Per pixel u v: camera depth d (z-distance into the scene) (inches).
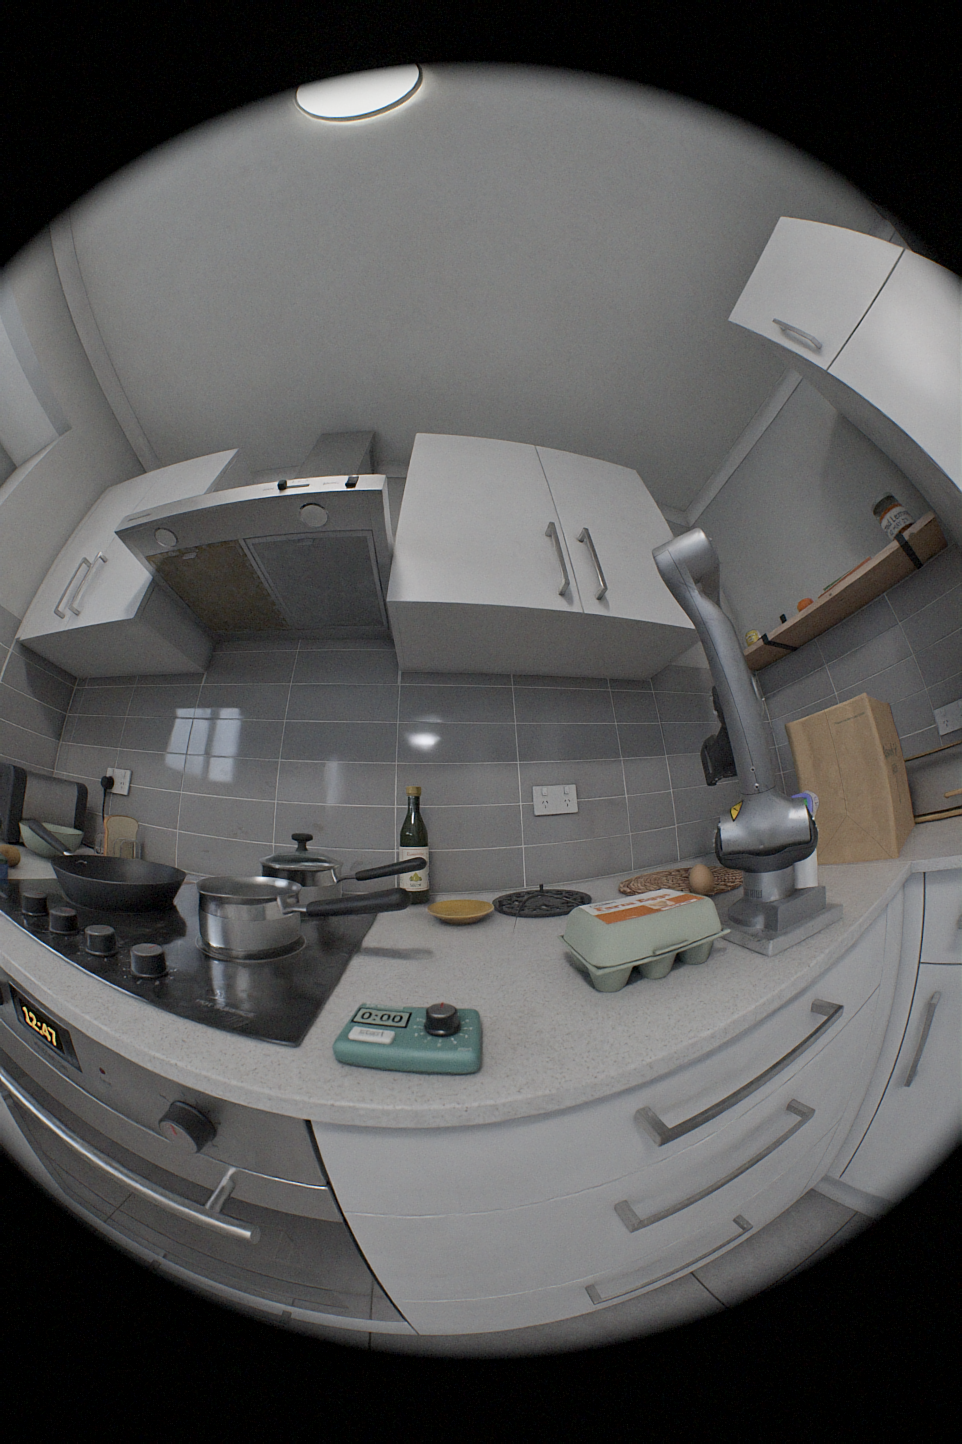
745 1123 3.74
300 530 19.43
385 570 24.48
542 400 34.79
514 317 23.19
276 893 14.85
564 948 13.20
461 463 29.22
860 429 14.39
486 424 38.86
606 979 8.58
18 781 11.35
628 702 35.95
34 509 13.12
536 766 31.87
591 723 34.39
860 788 12.92
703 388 28.10
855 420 13.02
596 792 31.75
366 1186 2.79
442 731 31.79
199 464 26.18
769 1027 5.49
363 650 33.60
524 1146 3.99
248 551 20.23
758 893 10.00
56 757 22.21
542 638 28.29
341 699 31.45
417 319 23.05
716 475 42.17
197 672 29.95
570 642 29.00
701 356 23.47
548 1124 4.36
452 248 14.24
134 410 21.29
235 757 27.79
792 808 10.03
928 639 14.37
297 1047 5.35
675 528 52.18
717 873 20.74
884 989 5.59
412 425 38.32
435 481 27.44
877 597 20.44
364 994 9.02
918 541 11.51
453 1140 3.98
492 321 23.80
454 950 13.84
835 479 21.67
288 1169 2.57
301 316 19.52
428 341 26.15
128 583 19.44
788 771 35.10
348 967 11.14
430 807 29.16
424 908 21.82
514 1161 3.72
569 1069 5.01
